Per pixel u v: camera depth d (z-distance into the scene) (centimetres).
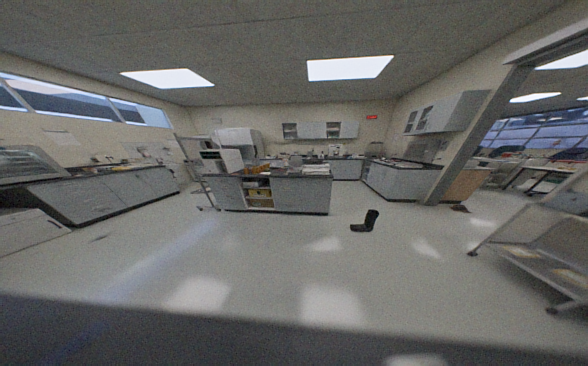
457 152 176.8
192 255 126.7
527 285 97.1
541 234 102.7
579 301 70.7
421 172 203.2
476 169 192.2
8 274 109.4
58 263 119.4
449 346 23.5
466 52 158.8
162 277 105.7
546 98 324.8
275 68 187.8
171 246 138.4
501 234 129.1
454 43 144.4
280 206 189.1
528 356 22.3
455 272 107.5
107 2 100.2
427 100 228.5
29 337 25.2
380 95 294.3
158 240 147.5
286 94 282.6
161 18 113.1
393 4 103.6
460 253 126.1
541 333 72.5
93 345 24.1
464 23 120.5
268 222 180.1
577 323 76.4
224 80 220.7
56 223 153.0
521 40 124.6
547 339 70.3
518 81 132.0
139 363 22.0
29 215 138.3
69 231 161.3
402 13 110.8
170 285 99.5
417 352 22.9
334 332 25.4
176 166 306.4
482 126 155.3
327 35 132.3
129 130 253.3
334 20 116.4
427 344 23.8
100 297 92.0
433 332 73.3
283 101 328.0
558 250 99.0
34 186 139.5
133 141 259.3
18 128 158.8
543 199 106.2
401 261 118.1
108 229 168.1
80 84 199.4
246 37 133.8
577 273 85.3
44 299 31.4
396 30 127.2
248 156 420.0
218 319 27.5
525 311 82.1
